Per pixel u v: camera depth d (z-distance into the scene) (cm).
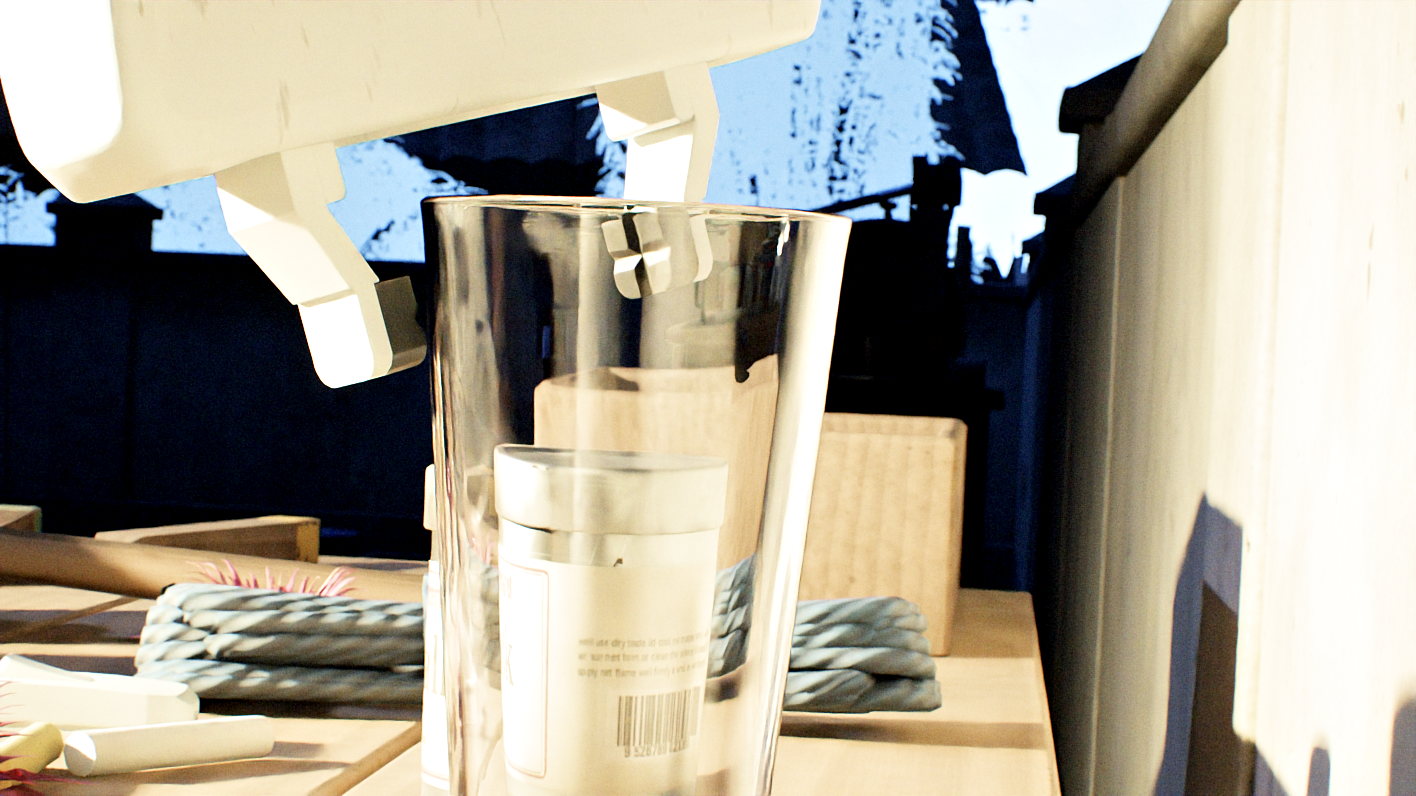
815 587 140.6
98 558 130.7
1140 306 275.8
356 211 1423.1
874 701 108.7
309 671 109.1
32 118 63.8
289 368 1223.1
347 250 66.1
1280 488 136.6
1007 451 1200.6
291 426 1223.4
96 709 98.3
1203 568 181.2
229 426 1225.5
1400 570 95.7
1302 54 135.2
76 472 1229.9
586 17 70.5
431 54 67.3
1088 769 335.9
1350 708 106.8
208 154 63.1
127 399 1228.6
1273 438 141.1
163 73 62.3
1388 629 97.8
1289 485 132.6
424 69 67.1
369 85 66.0
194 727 95.5
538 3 69.6
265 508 1224.0
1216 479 165.2
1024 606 170.4
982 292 1197.9
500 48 68.6
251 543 167.4
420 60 67.1
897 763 104.3
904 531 140.3
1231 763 146.2
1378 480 102.3
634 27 71.5
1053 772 104.3
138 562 130.8
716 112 74.0
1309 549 123.1
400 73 66.6
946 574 140.2
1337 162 119.2
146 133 62.2
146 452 1228.4
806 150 1356.1
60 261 1228.9
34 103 63.7
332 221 65.9
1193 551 190.6
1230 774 146.5
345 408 1221.5
